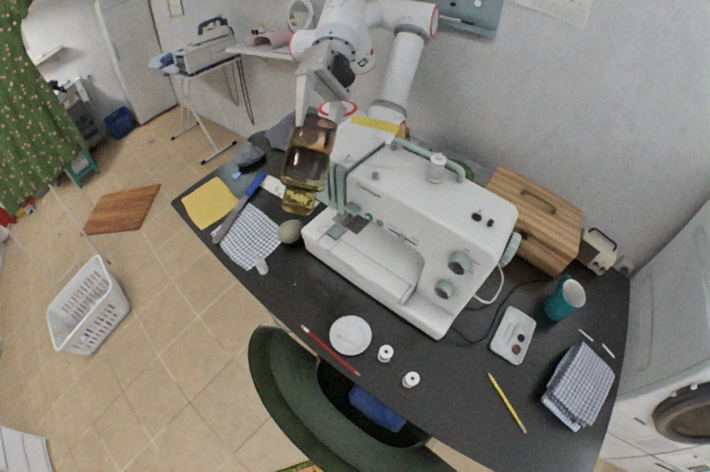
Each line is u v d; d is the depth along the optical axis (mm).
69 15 1281
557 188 925
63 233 1600
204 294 1384
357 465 349
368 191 475
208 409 1007
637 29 376
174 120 2714
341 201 541
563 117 745
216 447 899
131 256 1507
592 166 766
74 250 1498
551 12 535
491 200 445
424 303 577
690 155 444
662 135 501
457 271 423
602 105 616
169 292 1371
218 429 955
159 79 2557
